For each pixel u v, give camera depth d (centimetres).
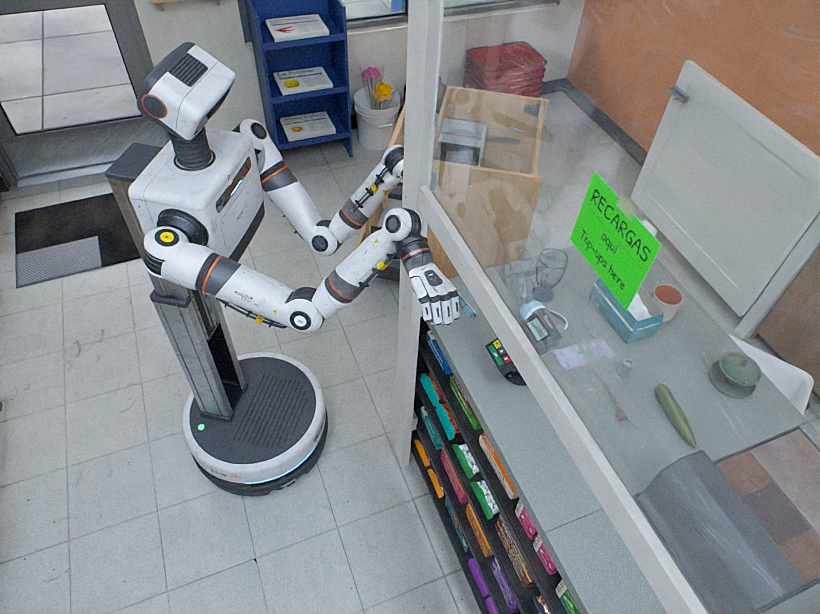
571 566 122.4
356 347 275.8
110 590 202.8
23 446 235.7
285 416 220.8
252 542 215.9
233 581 206.6
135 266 302.8
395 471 236.4
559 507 130.5
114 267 301.6
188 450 238.0
